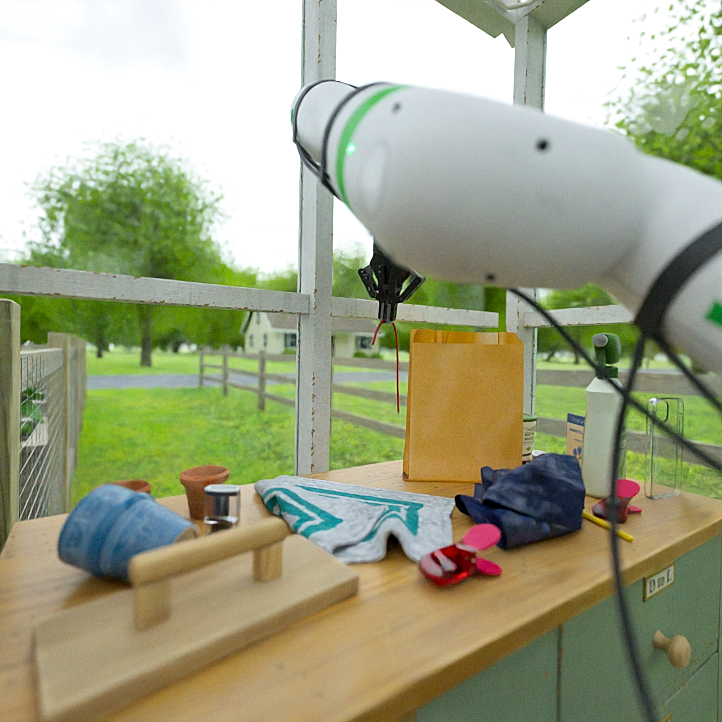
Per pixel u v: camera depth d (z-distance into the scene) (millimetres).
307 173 814
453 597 395
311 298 796
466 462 741
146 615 317
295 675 298
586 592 415
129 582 410
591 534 541
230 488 504
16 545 483
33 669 301
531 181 253
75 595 388
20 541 492
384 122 286
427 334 759
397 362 829
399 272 734
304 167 826
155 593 321
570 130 272
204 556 345
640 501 669
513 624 358
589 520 587
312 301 793
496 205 251
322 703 275
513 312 1067
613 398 668
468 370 742
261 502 627
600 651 467
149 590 318
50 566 438
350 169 323
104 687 263
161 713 266
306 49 820
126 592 363
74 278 601
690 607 599
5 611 365
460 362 744
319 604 369
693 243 275
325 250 795
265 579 382
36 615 360
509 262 285
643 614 521
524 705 394
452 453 741
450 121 246
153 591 320
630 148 289
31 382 1091
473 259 275
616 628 486
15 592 392
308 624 352
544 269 299
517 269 294
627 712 504
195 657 298
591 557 480
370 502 624
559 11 1032
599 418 675
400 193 254
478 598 394
